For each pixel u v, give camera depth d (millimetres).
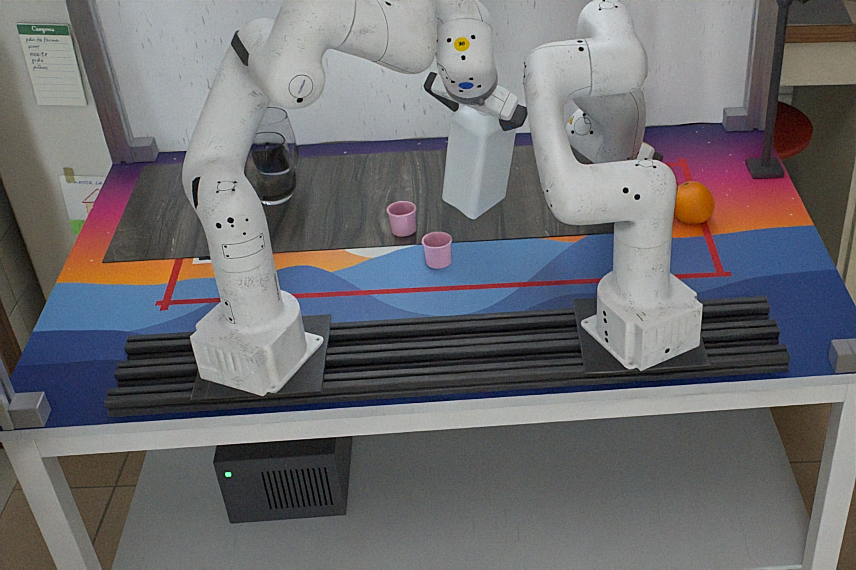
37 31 2103
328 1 1316
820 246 1856
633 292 1529
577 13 2056
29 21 2098
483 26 1474
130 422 1522
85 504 2373
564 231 1897
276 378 1514
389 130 2161
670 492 2068
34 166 2286
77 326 1698
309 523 2015
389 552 1958
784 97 2938
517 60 2101
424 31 1403
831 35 2175
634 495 2063
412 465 2132
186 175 1467
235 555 1956
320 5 1312
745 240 1873
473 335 1653
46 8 2084
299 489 1977
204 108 1461
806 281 1775
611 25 1535
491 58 1471
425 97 2131
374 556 1951
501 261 1830
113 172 2082
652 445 2170
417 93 2127
